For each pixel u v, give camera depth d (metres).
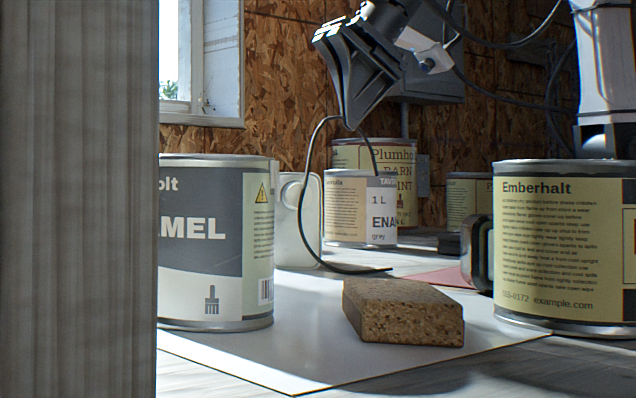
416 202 1.372
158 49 0.148
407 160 1.357
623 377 0.359
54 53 0.135
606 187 0.450
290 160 1.642
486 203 1.221
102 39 0.140
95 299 0.137
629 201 0.446
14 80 0.132
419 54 0.862
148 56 0.146
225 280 0.474
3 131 0.132
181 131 1.487
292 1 1.668
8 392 0.129
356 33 0.833
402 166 1.353
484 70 2.070
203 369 0.388
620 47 0.843
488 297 0.613
